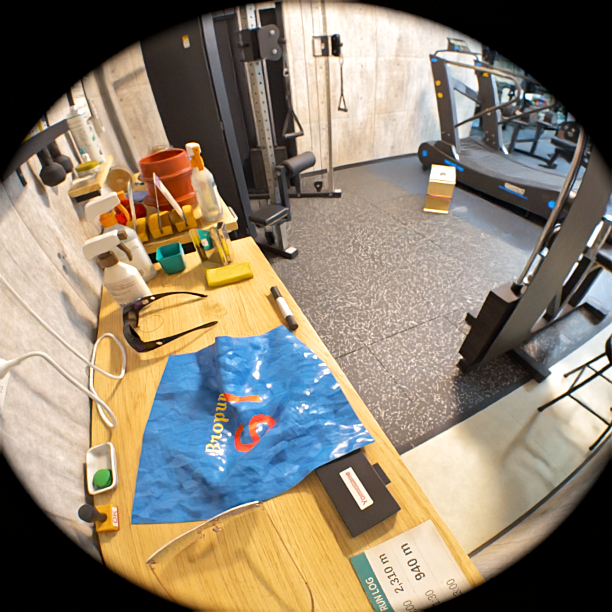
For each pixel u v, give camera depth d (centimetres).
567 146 282.7
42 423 33.5
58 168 52.4
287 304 60.4
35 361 37.1
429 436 115.0
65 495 31.0
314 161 182.1
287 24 220.3
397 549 29.4
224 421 42.0
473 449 109.3
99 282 72.0
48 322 43.9
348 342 153.9
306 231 242.9
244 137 259.9
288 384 45.4
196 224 81.0
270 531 31.9
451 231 227.9
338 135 316.9
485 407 121.5
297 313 58.3
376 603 25.3
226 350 44.3
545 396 121.7
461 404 123.8
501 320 104.4
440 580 26.2
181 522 32.9
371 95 297.5
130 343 50.2
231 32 192.9
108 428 42.6
